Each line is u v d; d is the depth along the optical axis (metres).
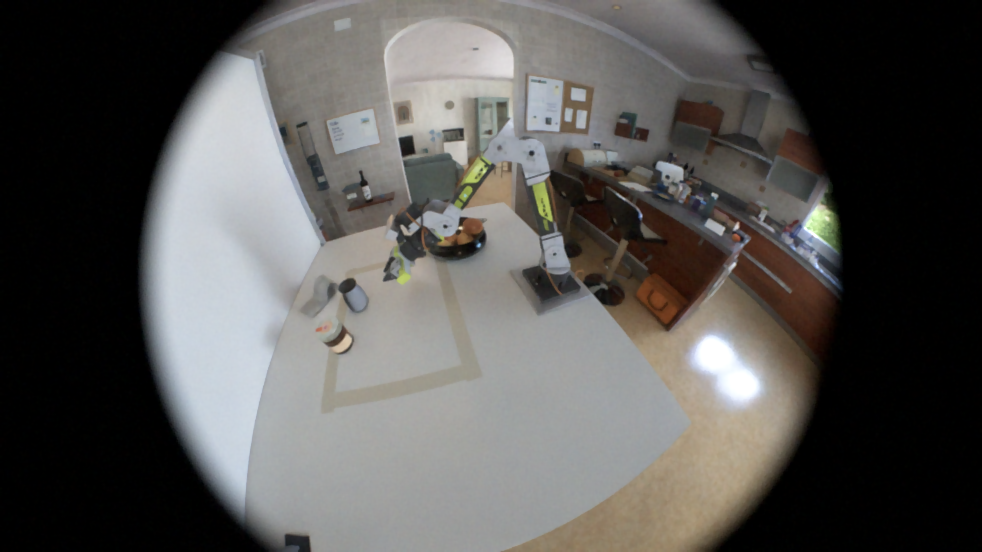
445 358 0.462
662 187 1.513
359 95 1.160
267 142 0.464
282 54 0.665
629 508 0.597
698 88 1.642
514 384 0.413
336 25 0.713
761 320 1.298
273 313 0.473
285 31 0.558
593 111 1.848
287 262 0.593
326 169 1.420
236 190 0.346
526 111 1.684
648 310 1.608
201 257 0.232
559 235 0.485
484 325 0.532
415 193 3.056
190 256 0.201
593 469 0.268
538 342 0.489
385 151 1.546
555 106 1.717
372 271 0.709
